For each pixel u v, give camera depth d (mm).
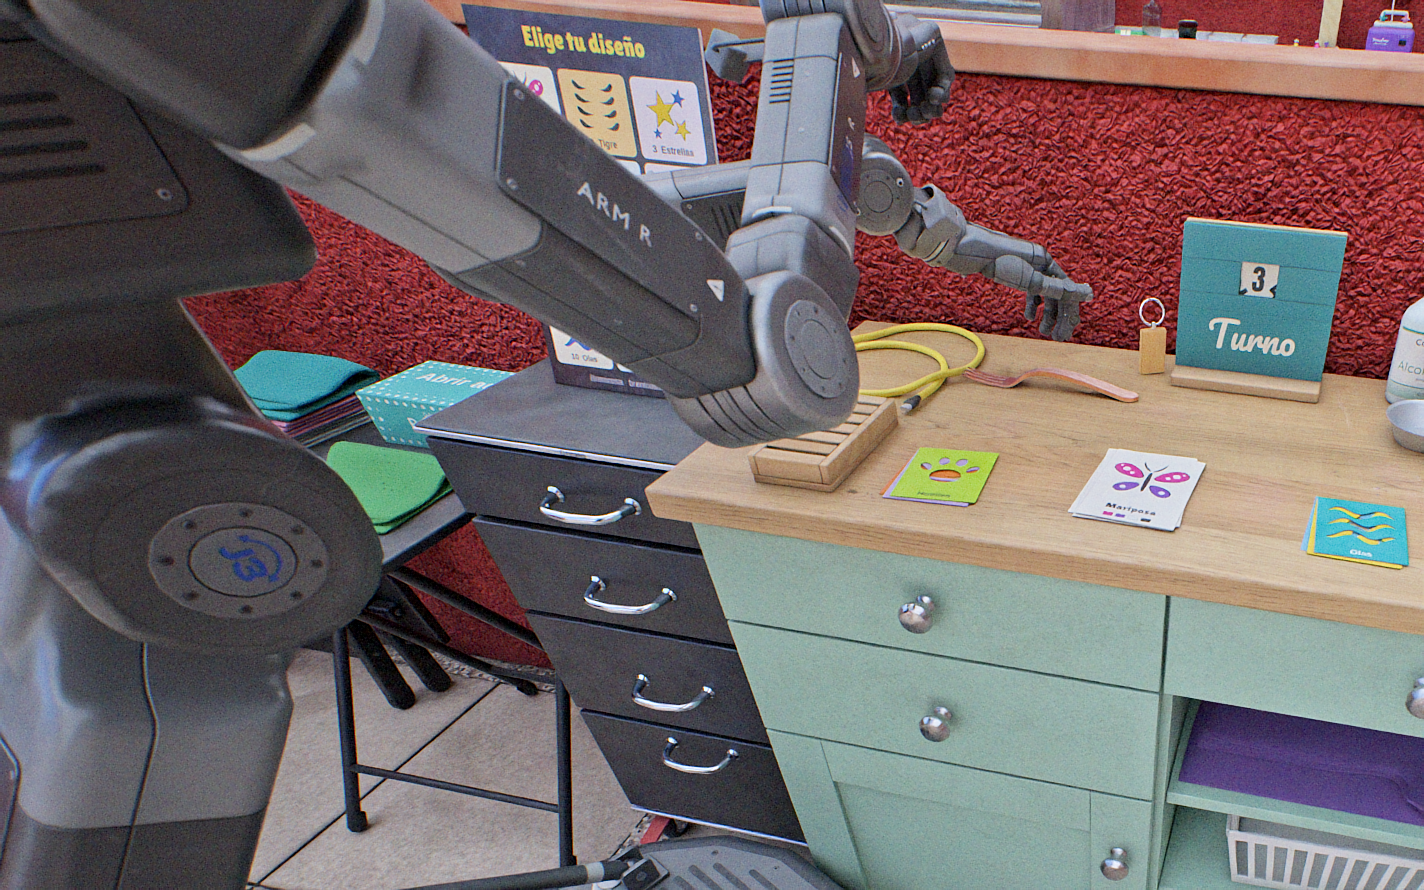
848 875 1172
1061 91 905
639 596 1058
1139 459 837
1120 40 919
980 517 754
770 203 556
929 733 889
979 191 987
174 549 430
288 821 1460
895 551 756
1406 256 940
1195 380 969
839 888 1113
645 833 1401
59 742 444
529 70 887
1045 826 1018
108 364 414
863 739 971
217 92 291
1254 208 940
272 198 395
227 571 448
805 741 996
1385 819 945
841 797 1067
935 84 811
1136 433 887
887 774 1004
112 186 357
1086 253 1007
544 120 381
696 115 874
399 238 377
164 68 281
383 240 1193
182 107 291
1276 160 906
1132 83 883
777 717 978
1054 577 739
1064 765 927
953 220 722
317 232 1207
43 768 445
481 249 383
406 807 1490
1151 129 911
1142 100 896
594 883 1095
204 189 377
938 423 888
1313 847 995
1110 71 878
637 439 945
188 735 477
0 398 394
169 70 282
